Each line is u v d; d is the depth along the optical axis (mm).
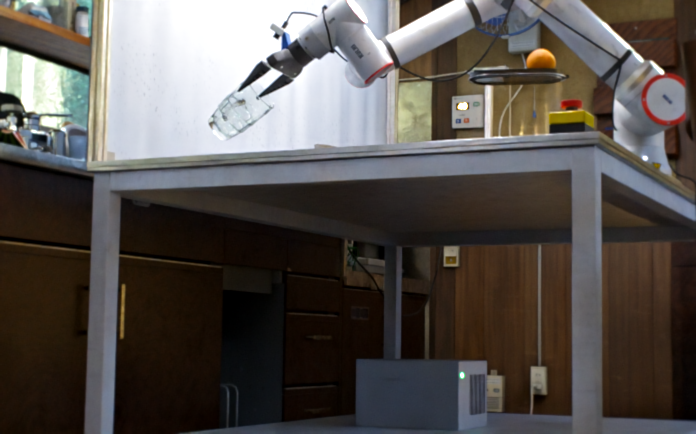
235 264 3492
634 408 4423
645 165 2509
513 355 4632
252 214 3178
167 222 3184
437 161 2312
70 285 2816
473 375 3171
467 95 4813
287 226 3377
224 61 3187
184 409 3231
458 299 4746
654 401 4396
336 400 4057
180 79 3003
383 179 2365
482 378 3232
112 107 2747
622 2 4588
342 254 4114
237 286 3586
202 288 3328
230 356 3814
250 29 3319
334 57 3773
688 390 3900
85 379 2856
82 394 2845
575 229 2186
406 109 4916
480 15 2878
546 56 2944
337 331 4079
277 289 3768
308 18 3620
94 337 2609
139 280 3063
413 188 2848
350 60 2754
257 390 3763
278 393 3731
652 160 2840
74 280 2830
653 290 4436
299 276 3842
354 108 3898
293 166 2443
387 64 2738
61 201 2796
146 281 3090
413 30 2856
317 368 3938
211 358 3359
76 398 2824
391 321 4003
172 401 3181
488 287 4700
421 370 3120
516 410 4606
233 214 3092
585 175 2188
